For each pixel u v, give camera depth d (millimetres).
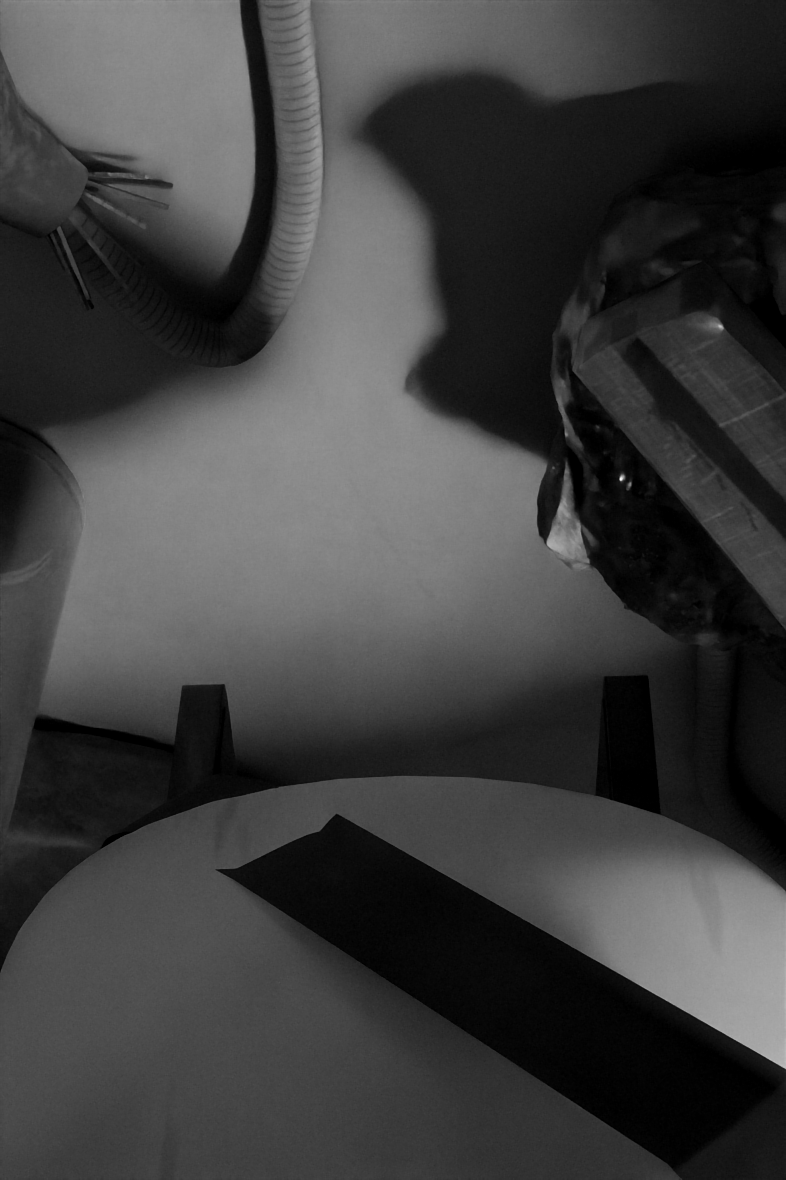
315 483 261
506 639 283
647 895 149
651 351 177
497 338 233
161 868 156
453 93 205
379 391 244
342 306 233
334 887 146
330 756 316
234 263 230
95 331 243
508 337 233
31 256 234
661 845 154
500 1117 133
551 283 225
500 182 214
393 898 143
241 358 234
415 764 314
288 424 252
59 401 255
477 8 195
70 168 211
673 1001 143
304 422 251
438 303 230
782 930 154
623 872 150
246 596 284
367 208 220
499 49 199
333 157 214
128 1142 139
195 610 289
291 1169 132
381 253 225
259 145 215
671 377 179
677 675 283
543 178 212
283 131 206
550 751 305
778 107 199
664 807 313
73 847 314
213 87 209
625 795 172
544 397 240
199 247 229
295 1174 132
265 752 318
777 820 310
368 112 209
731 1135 116
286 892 148
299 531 270
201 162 218
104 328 243
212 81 208
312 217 216
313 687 300
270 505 266
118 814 314
